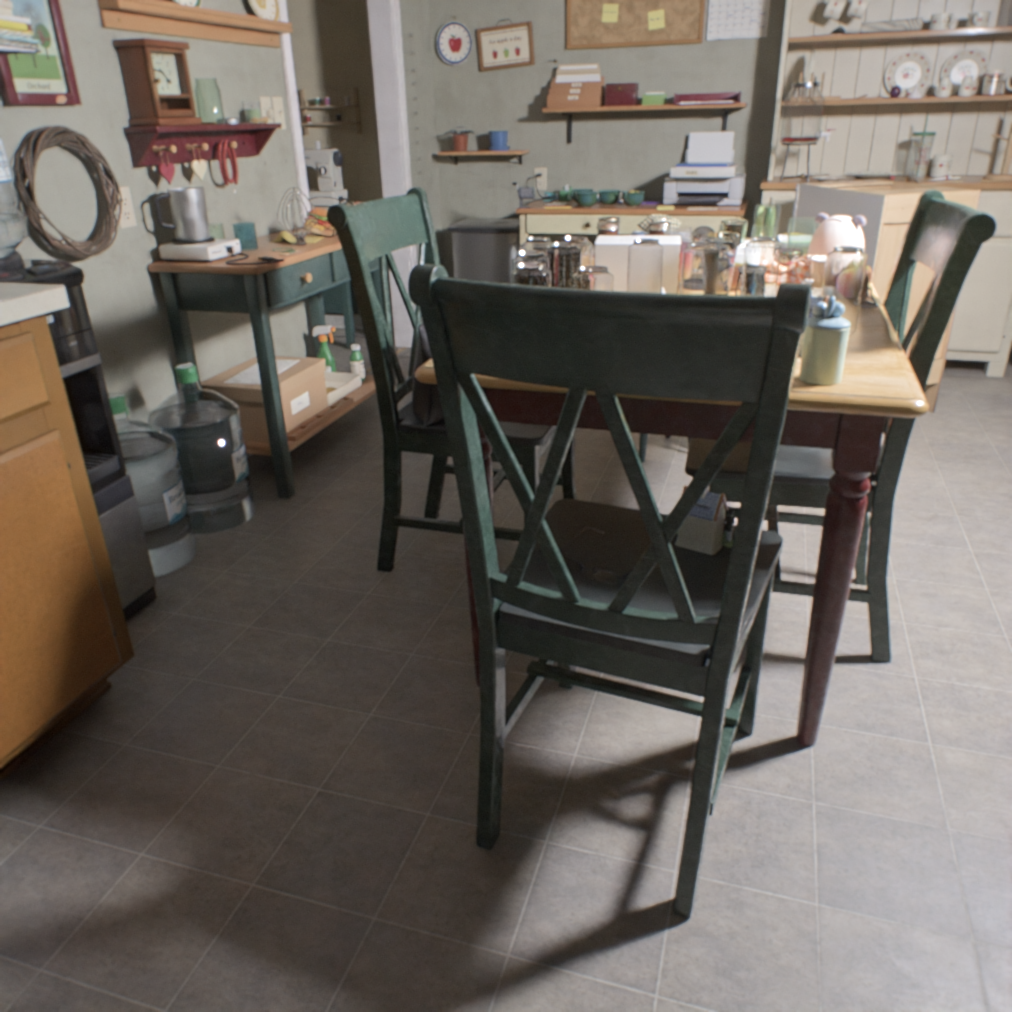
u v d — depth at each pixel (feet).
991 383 12.431
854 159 13.231
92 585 5.447
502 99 14.503
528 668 5.230
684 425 4.795
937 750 5.410
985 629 6.638
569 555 4.793
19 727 5.004
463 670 6.314
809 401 4.316
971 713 5.730
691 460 6.078
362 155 15.174
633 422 4.882
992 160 12.684
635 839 4.809
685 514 3.554
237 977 4.093
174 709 5.977
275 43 10.062
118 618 5.801
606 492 9.205
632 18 13.335
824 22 12.601
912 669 6.192
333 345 15.483
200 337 9.395
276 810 5.078
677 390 3.240
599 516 5.246
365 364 14.234
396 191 14.090
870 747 5.451
